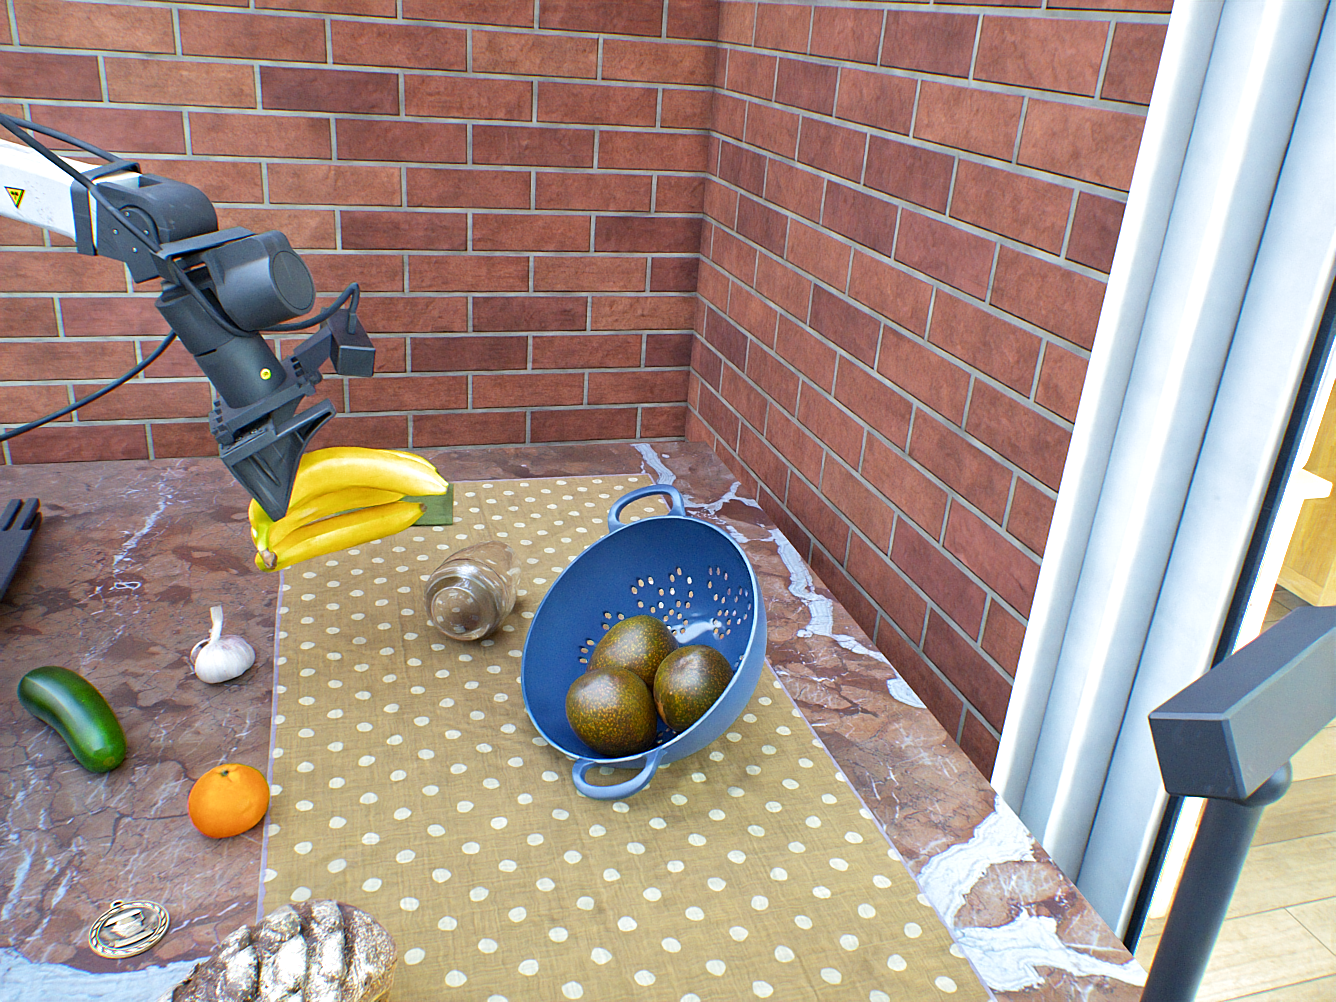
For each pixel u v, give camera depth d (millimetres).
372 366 939
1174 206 1027
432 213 1946
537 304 2070
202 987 622
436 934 795
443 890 834
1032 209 1147
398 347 2025
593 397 2181
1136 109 996
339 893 824
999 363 1218
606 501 1507
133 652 1094
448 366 2068
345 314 1013
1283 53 941
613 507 1055
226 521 1370
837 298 1582
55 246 1791
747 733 1045
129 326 1874
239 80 1773
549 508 1473
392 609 1204
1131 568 1138
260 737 987
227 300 885
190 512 1386
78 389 1891
